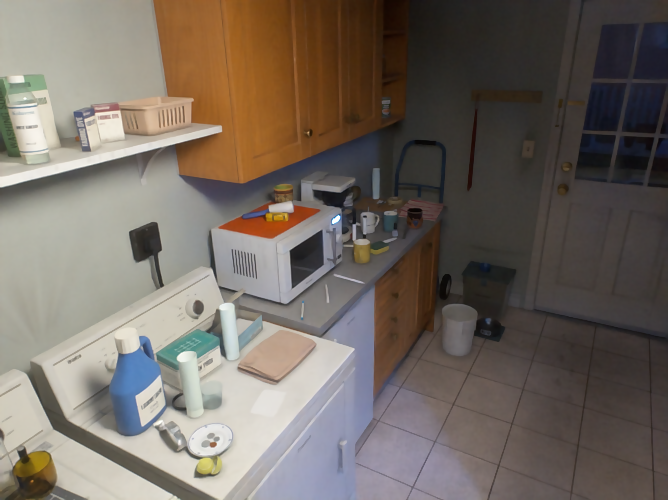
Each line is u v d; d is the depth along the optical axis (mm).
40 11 1397
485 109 3341
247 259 1996
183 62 1718
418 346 3288
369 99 2546
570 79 3059
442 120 3508
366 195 3320
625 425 2606
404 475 2342
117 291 1785
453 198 3671
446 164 3606
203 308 1830
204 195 2083
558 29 2980
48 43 1430
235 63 1641
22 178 1146
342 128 2350
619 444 2491
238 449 1307
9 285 1453
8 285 1451
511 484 2285
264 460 1311
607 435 2546
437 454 2452
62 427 1461
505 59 3176
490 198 3536
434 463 2402
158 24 1713
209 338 1599
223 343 1713
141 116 1501
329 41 2119
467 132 3452
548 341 3309
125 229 1768
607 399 2788
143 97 1737
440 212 2975
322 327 1863
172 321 1751
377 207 3074
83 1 1497
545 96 3138
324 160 2897
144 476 1315
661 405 2738
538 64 3095
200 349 1543
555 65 3053
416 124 3611
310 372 1593
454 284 3907
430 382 2950
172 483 1254
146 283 1895
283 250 1889
